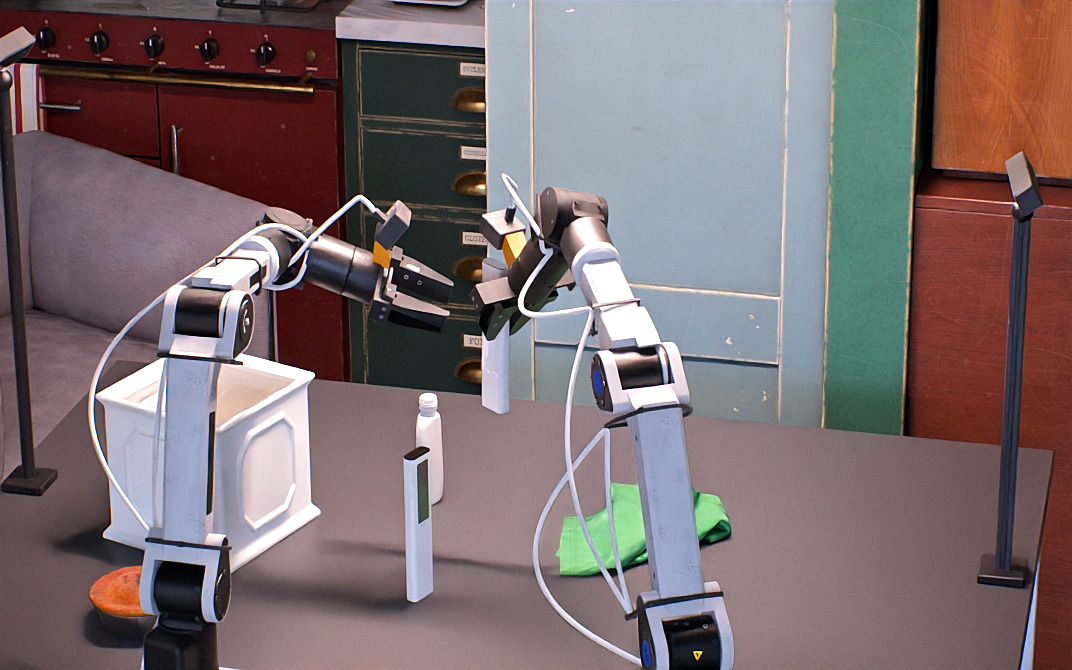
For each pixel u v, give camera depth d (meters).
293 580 3.565
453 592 3.534
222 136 5.737
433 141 5.656
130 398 3.649
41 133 5.528
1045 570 4.326
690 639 3.082
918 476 3.832
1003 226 4.168
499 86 4.299
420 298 5.773
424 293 3.535
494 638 3.424
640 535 3.622
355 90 5.661
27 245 5.401
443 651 3.395
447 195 5.686
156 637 3.220
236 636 3.431
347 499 3.777
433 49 5.593
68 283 5.325
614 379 3.141
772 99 4.208
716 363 4.366
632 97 4.260
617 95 4.265
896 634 3.426
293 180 5.730
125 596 3.425
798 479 3.826
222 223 5.160
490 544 3.654
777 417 4.370
